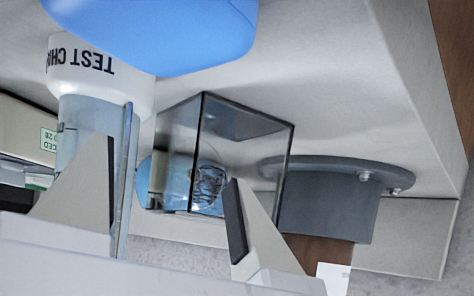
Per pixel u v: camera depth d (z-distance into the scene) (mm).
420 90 251
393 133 297
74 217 94
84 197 99
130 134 235
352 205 408
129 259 846
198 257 749
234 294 81
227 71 230
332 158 377
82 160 106
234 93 260
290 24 178
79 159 106
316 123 294
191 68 184
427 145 316
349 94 239
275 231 129
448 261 533
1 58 277
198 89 263
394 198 548
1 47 259
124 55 183
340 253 430
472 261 521
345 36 182
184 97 281
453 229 531
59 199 95
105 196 102
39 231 85
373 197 420
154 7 143
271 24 180
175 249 779
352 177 405
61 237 87
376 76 214
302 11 168
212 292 79
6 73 303
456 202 512
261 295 85
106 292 68
